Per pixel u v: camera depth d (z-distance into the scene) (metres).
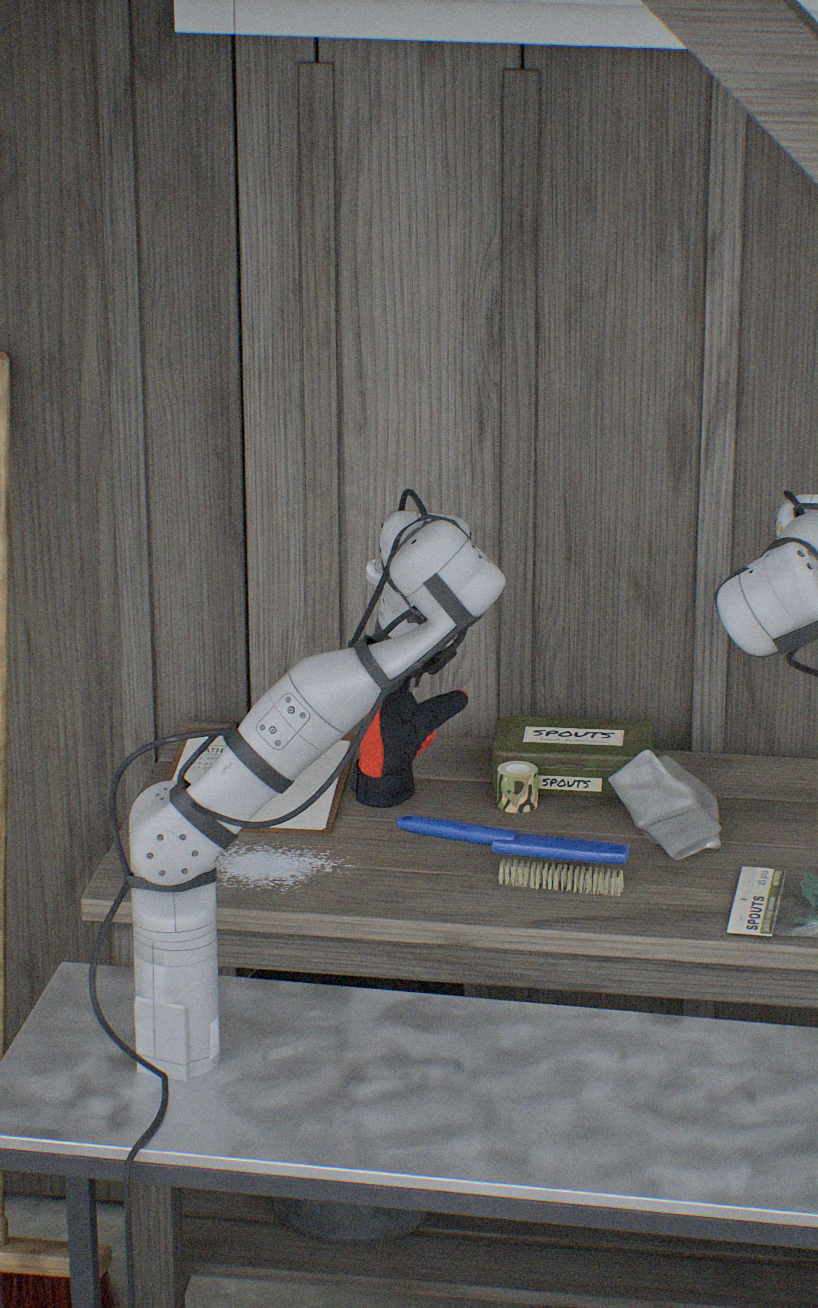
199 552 4.539
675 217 4.265
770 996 4.077
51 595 4.596
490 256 4.320
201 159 4.327
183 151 4.327
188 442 4.480
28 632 4.623
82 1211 4.214
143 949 3.808
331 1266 4.402
